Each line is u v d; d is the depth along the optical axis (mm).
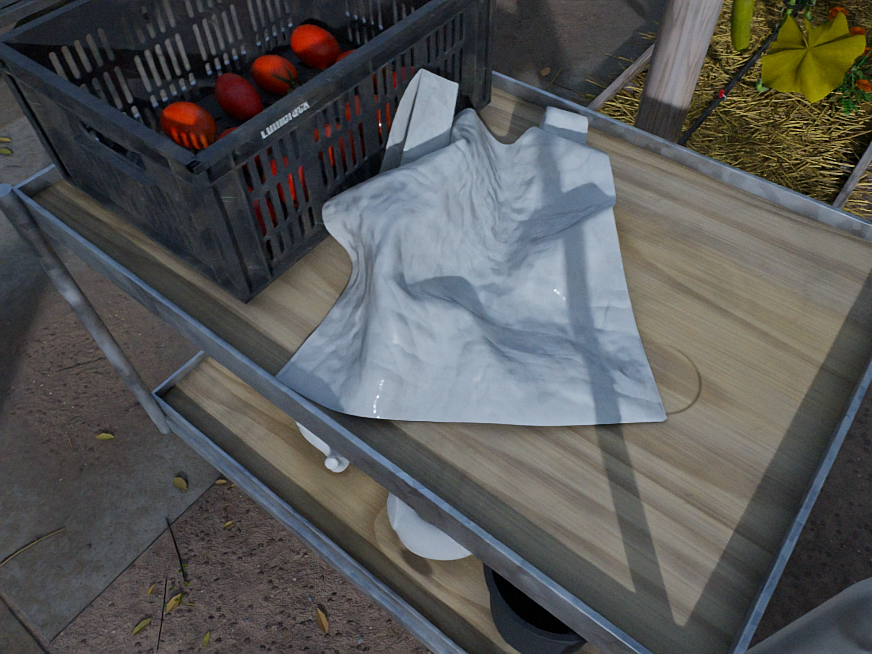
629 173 739
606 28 2097
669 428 546
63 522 1157
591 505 508
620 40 2056
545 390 549
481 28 731
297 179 610
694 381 573
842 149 1633
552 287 621
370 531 930
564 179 697
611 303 614
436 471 528
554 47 2038
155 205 630
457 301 611
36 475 1213
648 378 573
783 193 693
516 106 820
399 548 914
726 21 1986
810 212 688
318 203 652
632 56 2000
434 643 868
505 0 2220
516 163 737
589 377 560
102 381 1332
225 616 1054
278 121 555
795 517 486
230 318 628
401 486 519
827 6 2025
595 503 509
